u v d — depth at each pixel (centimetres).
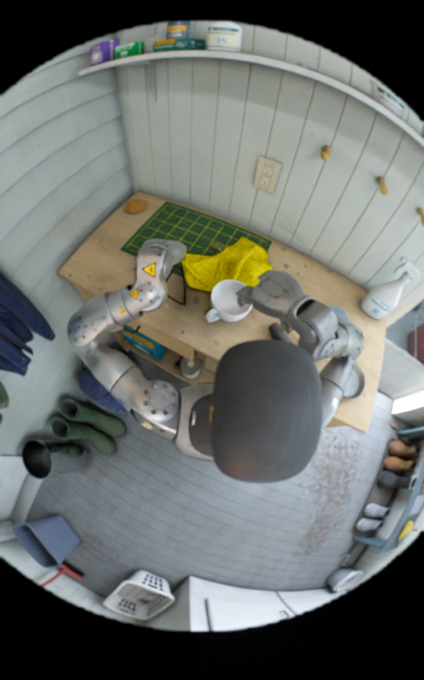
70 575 77.5
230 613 46.3
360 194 48.9
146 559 97.0
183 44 20.5
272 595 72.3
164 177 79.9
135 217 83.7
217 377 22.3
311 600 51.6
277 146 51.1
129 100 52.2
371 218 52.5
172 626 32.3
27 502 103.1
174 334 64.7
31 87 21.1
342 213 57.6
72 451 105.6
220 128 53.5
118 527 106.6
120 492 117.5
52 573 66.9
